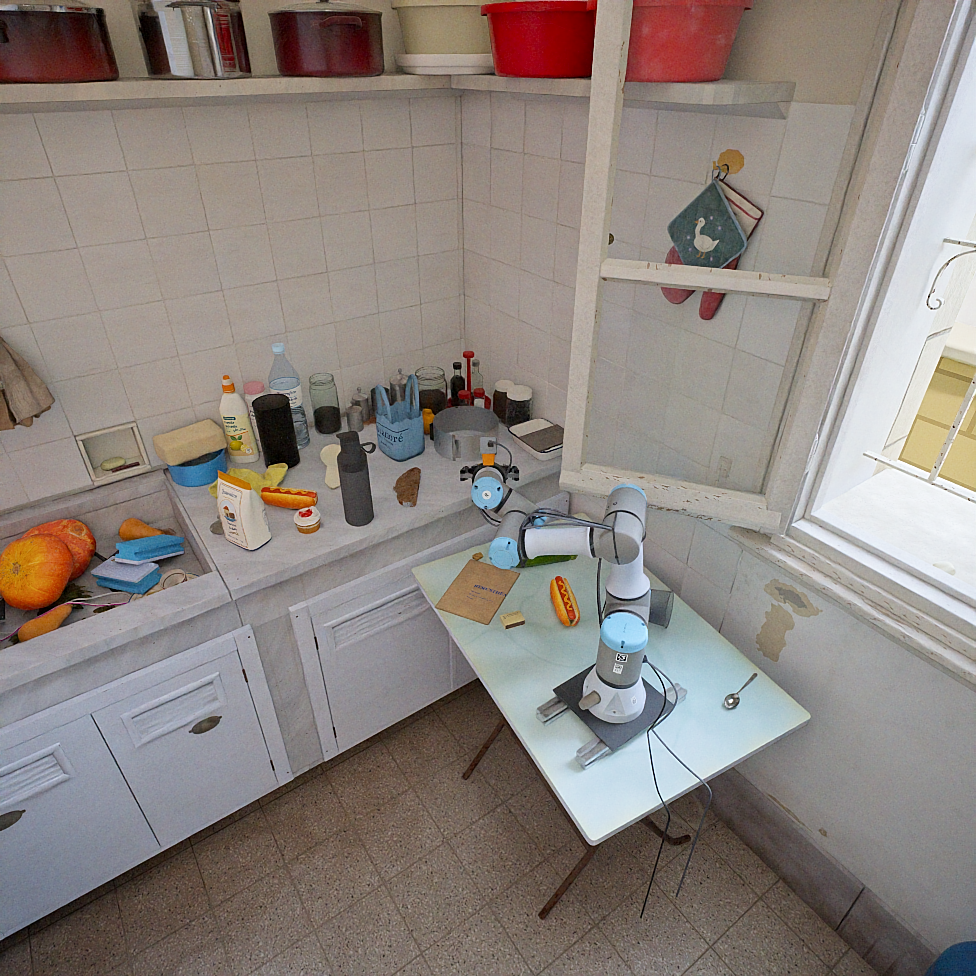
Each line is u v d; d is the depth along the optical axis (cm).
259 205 172.0
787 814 174.4
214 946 169.4
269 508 172.9
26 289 151.7
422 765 212.2
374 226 192.5
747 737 133.8
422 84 156.9
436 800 202.2
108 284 160.6
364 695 193.8
